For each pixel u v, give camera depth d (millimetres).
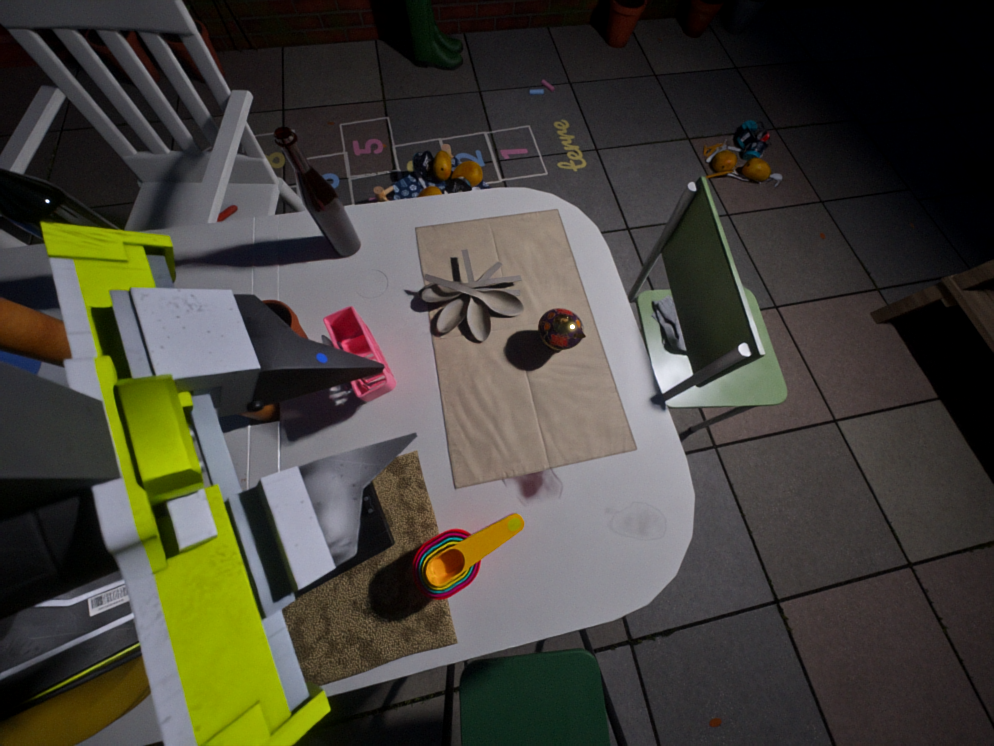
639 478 537
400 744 968
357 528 118
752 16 2032
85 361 86
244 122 851
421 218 682
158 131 1673
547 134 1774
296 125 1724
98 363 87
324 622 458
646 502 525
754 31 2141
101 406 83
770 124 1871
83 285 110
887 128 1898
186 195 1039
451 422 552
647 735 997
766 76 2002
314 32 1885
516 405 565
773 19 2192
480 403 564
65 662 208
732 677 1052
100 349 105
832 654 1082
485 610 471
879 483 1262
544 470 535
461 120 1781
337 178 1619
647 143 1788
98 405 82
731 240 1599
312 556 103
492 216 691
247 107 863
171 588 90
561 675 670
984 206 1736
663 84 1942
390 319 608
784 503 1225
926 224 1681
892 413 1353
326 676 439
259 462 521
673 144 1788
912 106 1969
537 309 625
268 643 99
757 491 1235
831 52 2102
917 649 1096
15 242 766
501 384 576
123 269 119
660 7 2094
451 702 767
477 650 456
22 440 61
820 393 1372
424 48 1822
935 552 1192
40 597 79
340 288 624
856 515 1222
